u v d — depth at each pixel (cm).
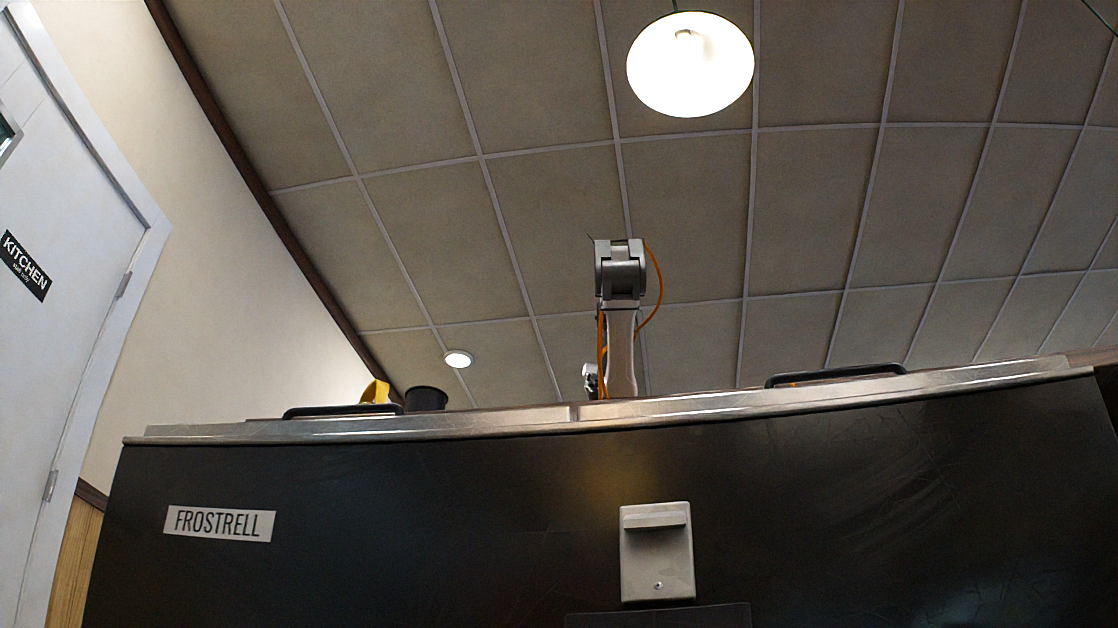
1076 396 59.6
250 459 71.1
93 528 176.8
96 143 188.9
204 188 261.0
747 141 291.2
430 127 285.7
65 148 175.3
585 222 335.0
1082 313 391.6
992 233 331.9
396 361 437.2
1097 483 53.6
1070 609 47.3
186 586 62.4
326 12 235.2
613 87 269.7
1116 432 112.7
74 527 167.9
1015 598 49.5
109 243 200.1
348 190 314.8
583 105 277.4
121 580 63.4
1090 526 51.3
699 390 466.1
